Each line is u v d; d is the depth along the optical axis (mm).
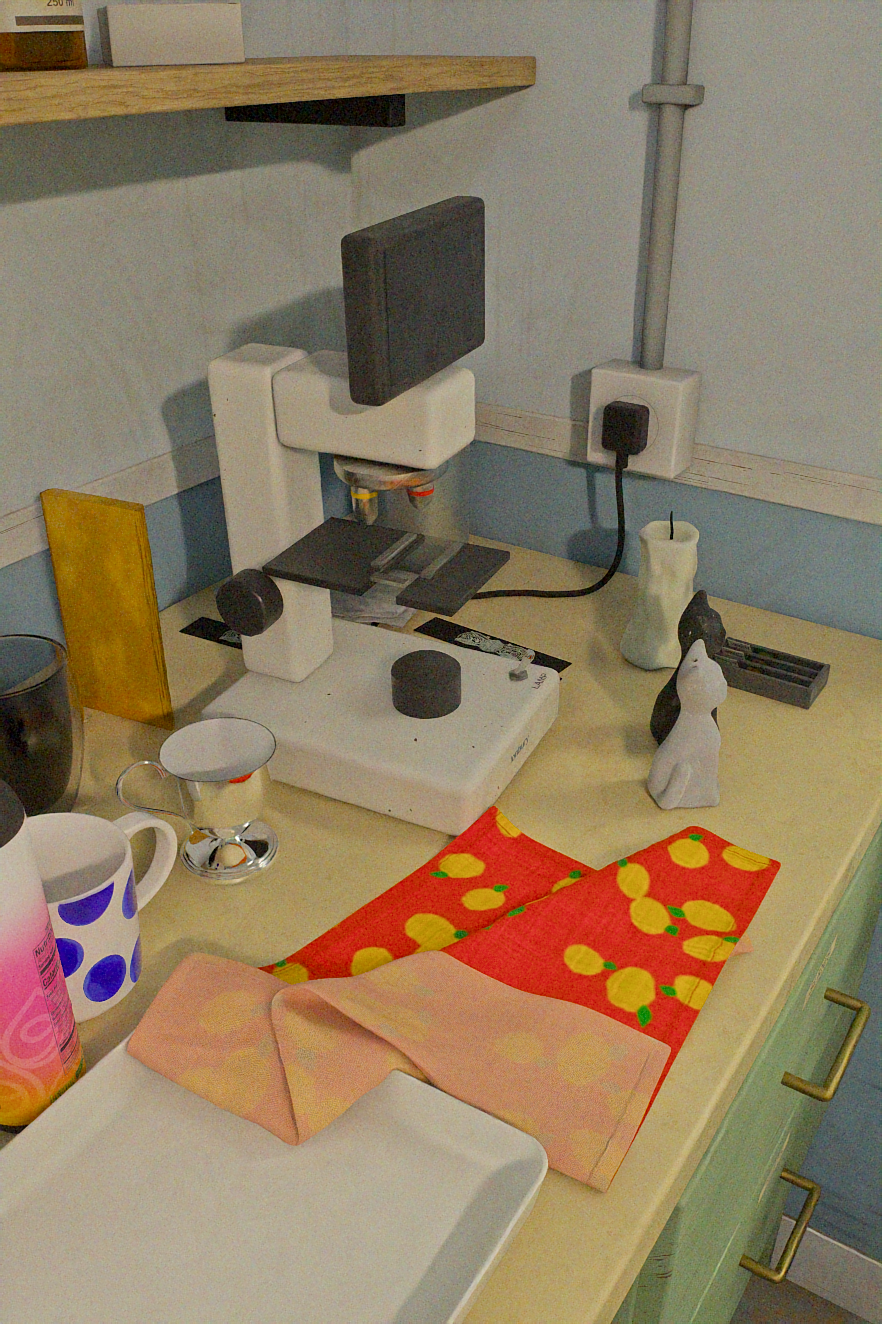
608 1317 476
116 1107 540
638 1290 674
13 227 789
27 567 882
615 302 978
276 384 681
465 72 847
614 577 1072
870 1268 1276
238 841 703
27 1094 516
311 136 1014
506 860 707
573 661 931
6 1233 482
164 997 569
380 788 733
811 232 864
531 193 979
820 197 849
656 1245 646
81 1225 486
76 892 639
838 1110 1213
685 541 872
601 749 818
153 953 638
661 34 864
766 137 853
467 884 687
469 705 779
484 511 1150
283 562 722
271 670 806
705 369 958
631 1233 486
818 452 932
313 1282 464
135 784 781
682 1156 521
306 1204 496
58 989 513
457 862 705
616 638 965
